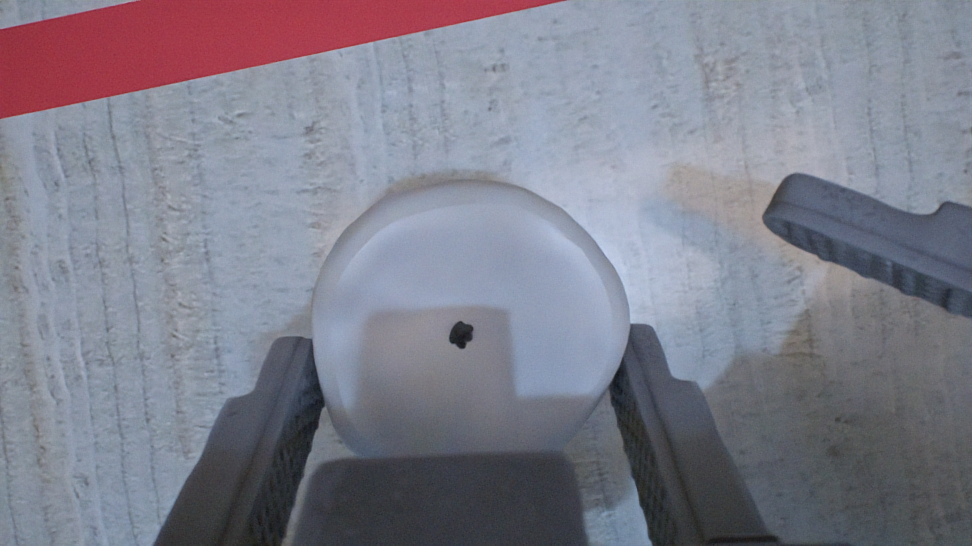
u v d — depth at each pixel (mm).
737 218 228
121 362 238
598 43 224
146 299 236
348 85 228
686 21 223
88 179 233
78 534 243
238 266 234
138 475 241
